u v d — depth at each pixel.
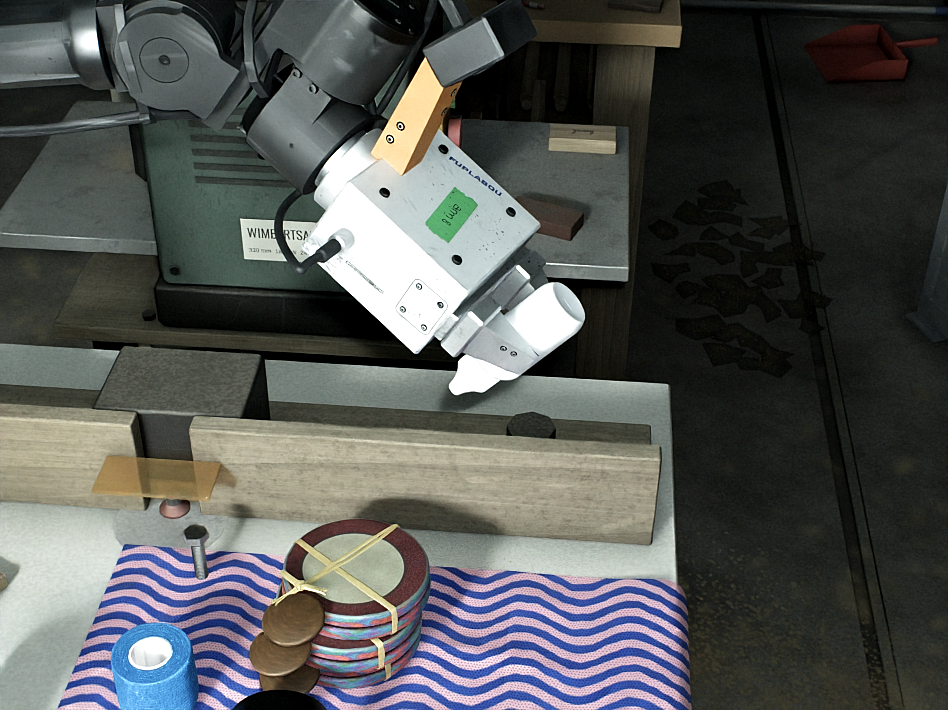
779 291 2.956
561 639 1.014
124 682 0.919
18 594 1.049
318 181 0.782
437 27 1.715
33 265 3.018
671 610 1.035
